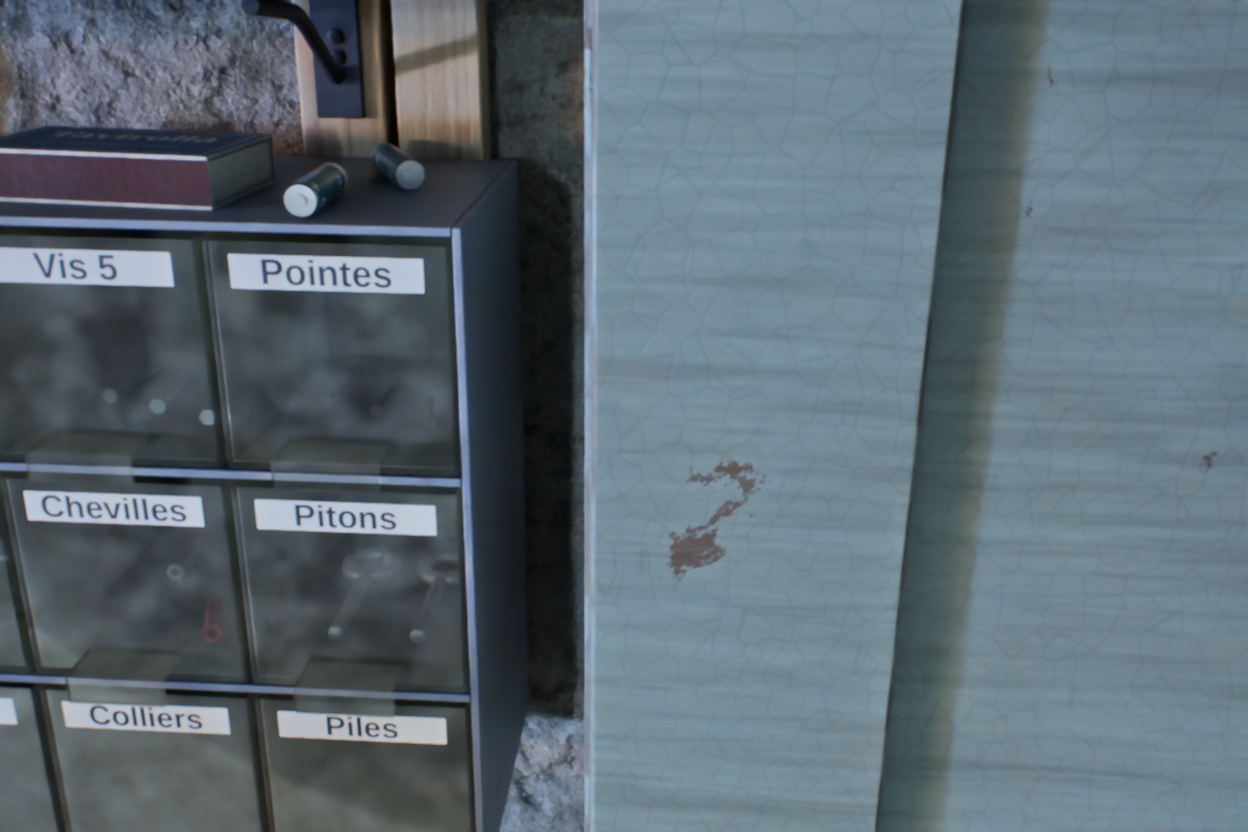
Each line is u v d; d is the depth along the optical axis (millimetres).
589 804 348
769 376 275
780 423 278
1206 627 299
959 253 270
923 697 311
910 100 251
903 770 320
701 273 267
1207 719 308
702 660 302
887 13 245
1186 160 260
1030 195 264
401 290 493
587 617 326
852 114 253
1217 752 312
